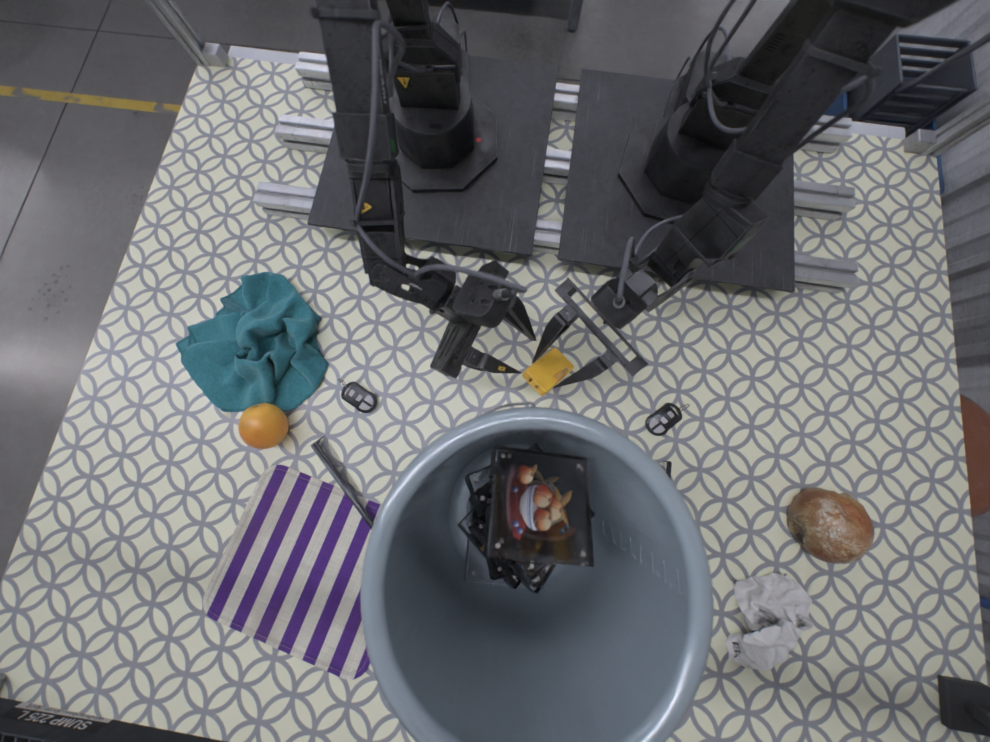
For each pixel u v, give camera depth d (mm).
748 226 347
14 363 1382
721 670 511
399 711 273
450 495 540
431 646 337
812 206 619
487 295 337
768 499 555
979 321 1030
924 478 560
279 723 502
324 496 558
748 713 501
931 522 547
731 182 345
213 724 503
